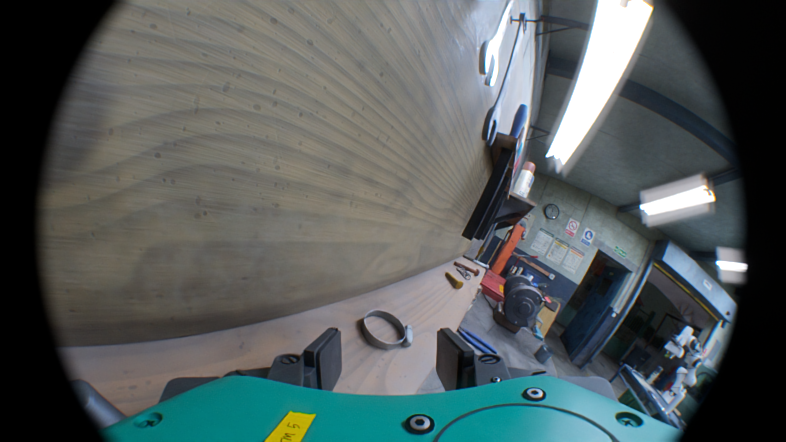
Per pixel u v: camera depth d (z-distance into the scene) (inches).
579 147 57.57
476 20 4.21
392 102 4.05
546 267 101.72
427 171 6.97
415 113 4.85
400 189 6.20
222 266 2.76
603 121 35.69
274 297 4.16
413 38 3.27
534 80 22.17
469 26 4.19
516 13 5.83
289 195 3.36
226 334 3.10
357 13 2.15
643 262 57.12
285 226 3.61
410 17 2.83
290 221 3.65
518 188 30.39
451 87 5.40
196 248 2.23
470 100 6.82
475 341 22.16
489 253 126.15
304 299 5.11
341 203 4.55
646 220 55.75
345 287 6.55
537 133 69.63
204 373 2.00
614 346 100.21
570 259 91.98
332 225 4.67
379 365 4.61
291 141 2.86
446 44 4.07
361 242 5.99
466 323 25.91
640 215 57.97
